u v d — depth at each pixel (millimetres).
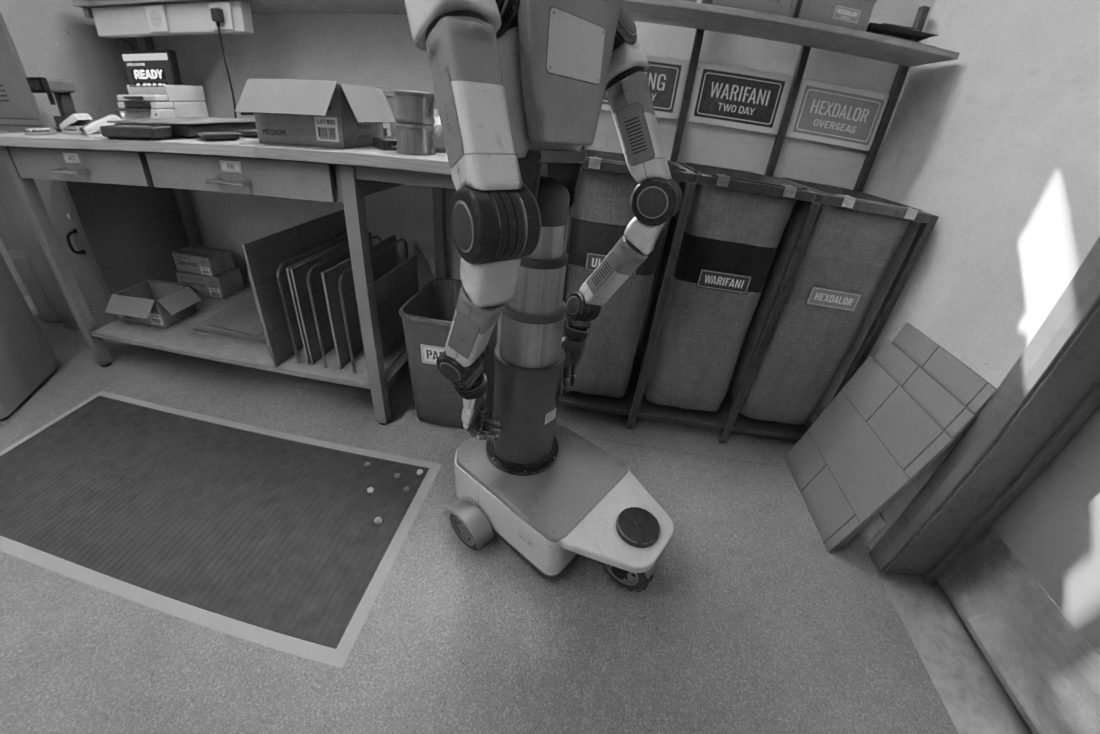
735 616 948
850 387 1265
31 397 1276
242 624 801
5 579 773
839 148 1373
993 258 884
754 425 1498
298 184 1005
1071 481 759
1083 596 693
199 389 1448
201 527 978
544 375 880
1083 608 688
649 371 1492
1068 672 686
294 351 1365
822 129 1329
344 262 1304
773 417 1473
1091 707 640
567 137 676
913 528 990
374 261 1490
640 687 800
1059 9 743
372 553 992
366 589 912
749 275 1219
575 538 866
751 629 922
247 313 1603
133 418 1266
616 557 835
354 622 846
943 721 751
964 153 992
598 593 974
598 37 642
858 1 1004
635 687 799
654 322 1303
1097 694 636
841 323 1259
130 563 862
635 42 757
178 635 760
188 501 1036
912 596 1008
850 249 1140
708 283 1248
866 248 1136
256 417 1362
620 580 979
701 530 1164
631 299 1308
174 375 1498
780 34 1131
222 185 1029
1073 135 711
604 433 1498
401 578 951
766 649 882
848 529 1084
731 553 1104
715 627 922
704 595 991
